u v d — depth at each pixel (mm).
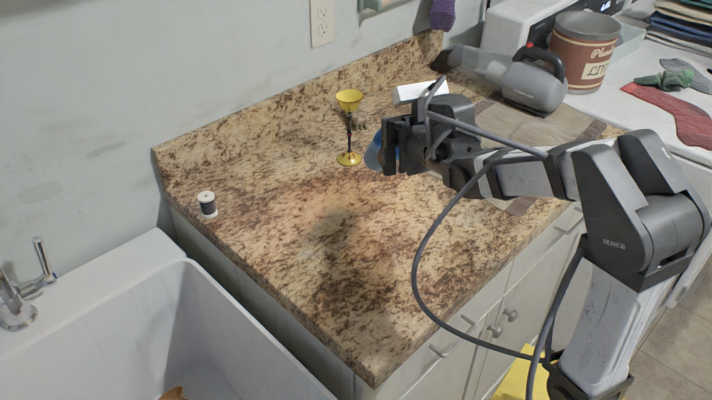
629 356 605
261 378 979
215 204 1013
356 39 1288
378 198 1058
